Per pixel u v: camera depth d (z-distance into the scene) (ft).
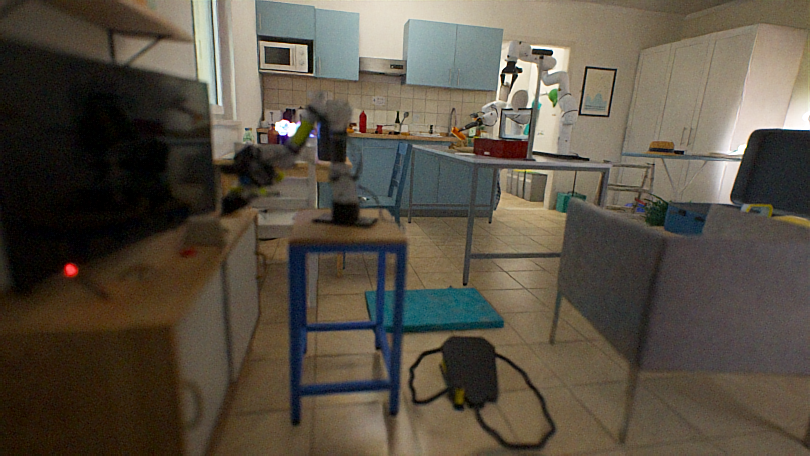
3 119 2.178
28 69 2.303
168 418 2.589
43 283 2.474
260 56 13.321
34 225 2.392
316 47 13.754
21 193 2.301
